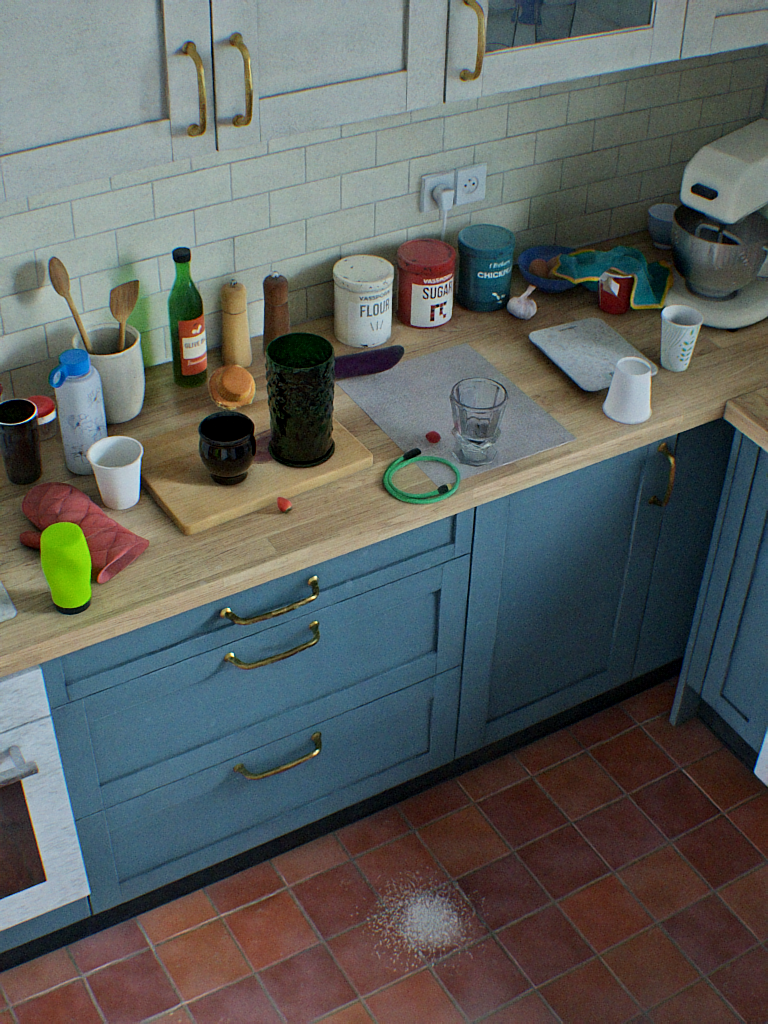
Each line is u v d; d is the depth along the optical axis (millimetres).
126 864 2492
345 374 2546
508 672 2771
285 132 2067
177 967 2606
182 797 2451
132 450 2253
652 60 2360
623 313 2774
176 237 2454
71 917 2486
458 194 2718
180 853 2557
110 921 2664
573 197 2901
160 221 2417
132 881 2518
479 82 2199
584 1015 2545
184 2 1856
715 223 2808
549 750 3065
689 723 3135
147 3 1837
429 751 2779
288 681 2430
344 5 1998
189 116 1966
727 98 2965
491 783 2988
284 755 2534
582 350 2629
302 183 2527
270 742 2495
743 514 2669
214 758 2434
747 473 2619
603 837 2878
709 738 3100
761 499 2606
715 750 3073
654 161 2962
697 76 2881
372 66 2087
